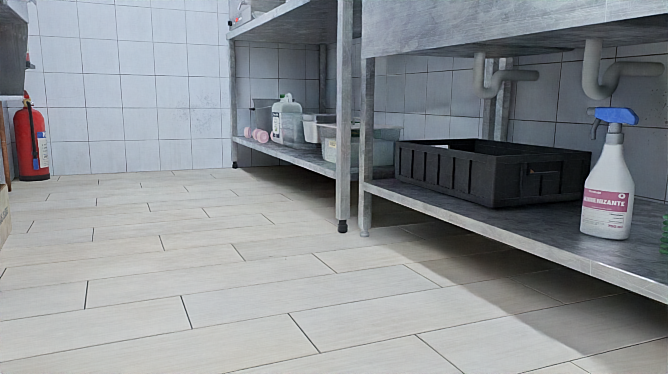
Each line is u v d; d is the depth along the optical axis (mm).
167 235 1802
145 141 3268
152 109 3252
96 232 1835
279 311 1173
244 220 2026
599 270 913
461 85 2242
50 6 2950
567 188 1427
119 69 3142
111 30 3089
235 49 3392
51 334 1059
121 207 2243
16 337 1047
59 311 1170
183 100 3317
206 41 3311
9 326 1096
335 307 1198
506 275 1425
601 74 1609
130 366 935
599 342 1044
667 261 924
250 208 2242
